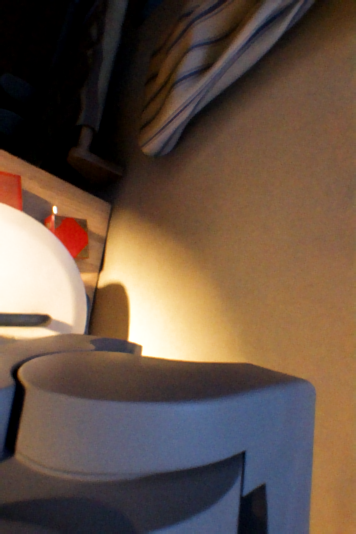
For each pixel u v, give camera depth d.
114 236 0.497
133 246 0.446
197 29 0.340
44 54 1.405
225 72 0.337
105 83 0.548
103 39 0.566
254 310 0.271
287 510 0.071
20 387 0.054
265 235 0.286
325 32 0.304
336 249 0.235
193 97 0.329
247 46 0.314
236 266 0.300
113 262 0.475
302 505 0.079
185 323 0.327
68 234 0.418
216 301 0.305
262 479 0.064
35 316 0.205
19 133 0.997
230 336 0.281
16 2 1.317
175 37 0.364
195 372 0.074
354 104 0.259
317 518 0.195
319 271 0.240
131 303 0.409
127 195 0.505
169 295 0.358
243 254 0.298
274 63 0.344
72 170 0.747
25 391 0.052
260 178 0.310
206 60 0.332
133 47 0.688
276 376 0.082
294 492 0.074
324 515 0.192
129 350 0.137
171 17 0.585
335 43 0.292
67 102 0.582
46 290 0.255
